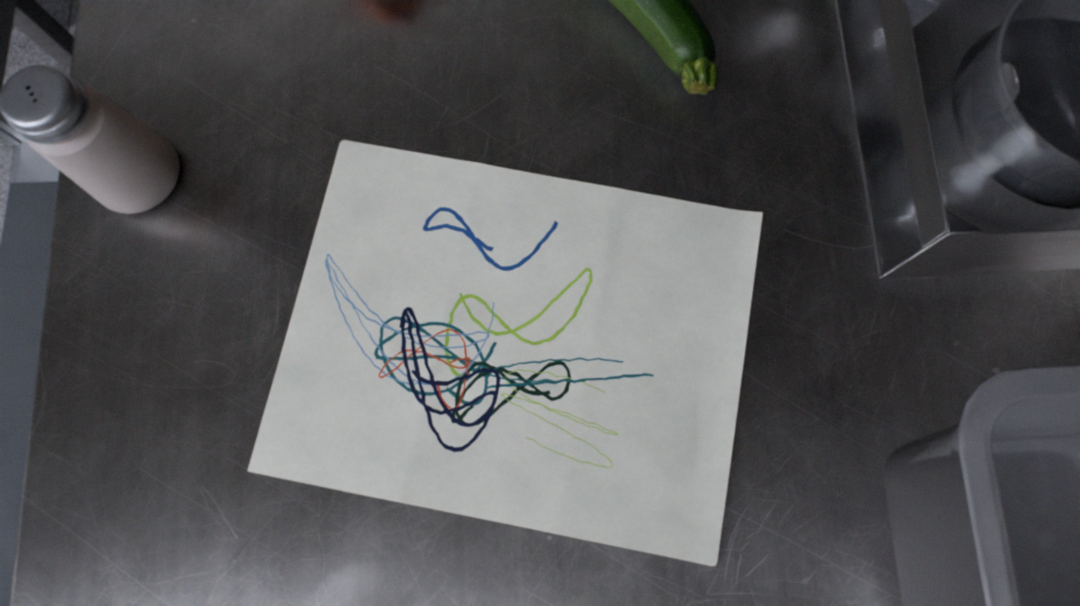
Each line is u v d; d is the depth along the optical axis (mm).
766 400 475
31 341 1115
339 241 500
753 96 525
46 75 410
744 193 508
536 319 487
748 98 525
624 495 461
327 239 501
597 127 520
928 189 424
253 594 449
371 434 470
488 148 516
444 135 519
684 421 471
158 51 535
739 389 471
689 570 451
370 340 484
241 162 515
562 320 487
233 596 448
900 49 448
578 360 480
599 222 502
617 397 475
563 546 454
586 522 457
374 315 488
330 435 470
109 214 506
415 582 450
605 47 535
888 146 512
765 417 472
